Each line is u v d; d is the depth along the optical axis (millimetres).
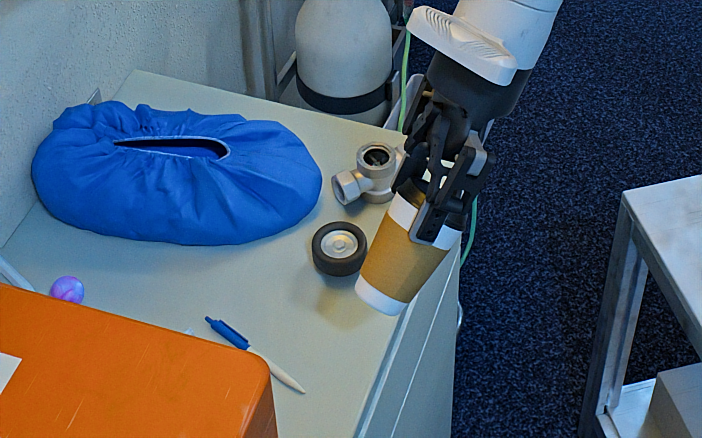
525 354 2073
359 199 1325
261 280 1243
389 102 1703
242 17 1856
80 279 1257
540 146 2463
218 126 1324
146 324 1022
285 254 1269
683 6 2795
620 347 1720
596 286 2178
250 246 1280
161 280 1250
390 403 1228
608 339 1696
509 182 2390
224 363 986
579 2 2828
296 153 1324
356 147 1388
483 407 1996
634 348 2071
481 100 881
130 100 1473
